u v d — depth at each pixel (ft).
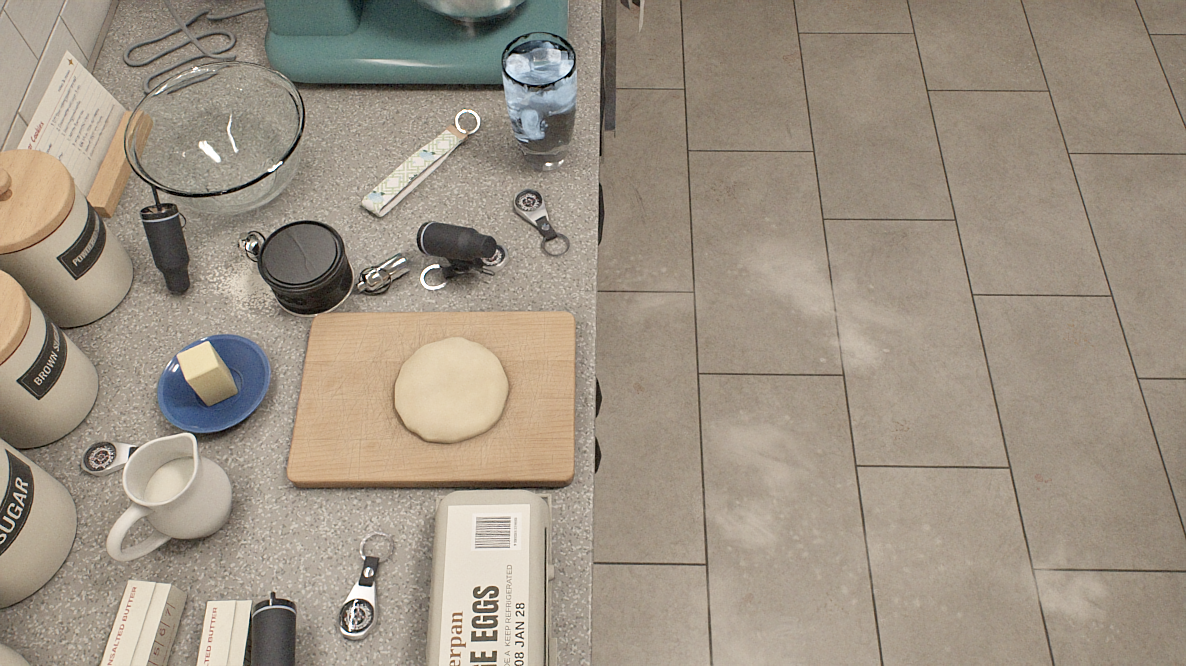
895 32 8.134
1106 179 7.310
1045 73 7.876
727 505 6.022
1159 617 5.646
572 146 3.640
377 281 3.268
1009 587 5.745
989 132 7.559
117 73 3.858
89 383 3.064
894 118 7.642
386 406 3.027
